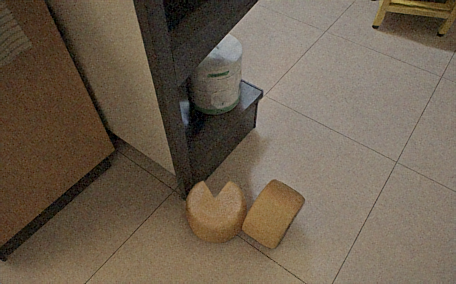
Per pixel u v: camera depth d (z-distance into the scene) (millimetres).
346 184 1206
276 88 1504
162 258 1044
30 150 882
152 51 635
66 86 875
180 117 829
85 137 1024
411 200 1168
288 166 1252
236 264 1033
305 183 1208
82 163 1071
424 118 1398
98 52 786
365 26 1793
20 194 927
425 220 1123
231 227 1000
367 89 1502
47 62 797
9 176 868
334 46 1689
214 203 1030
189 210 1017
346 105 1442
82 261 1037
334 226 1109
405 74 1563
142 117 888
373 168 1248
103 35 714
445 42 1711
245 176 1225
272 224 931
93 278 1007
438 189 1194
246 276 1012
